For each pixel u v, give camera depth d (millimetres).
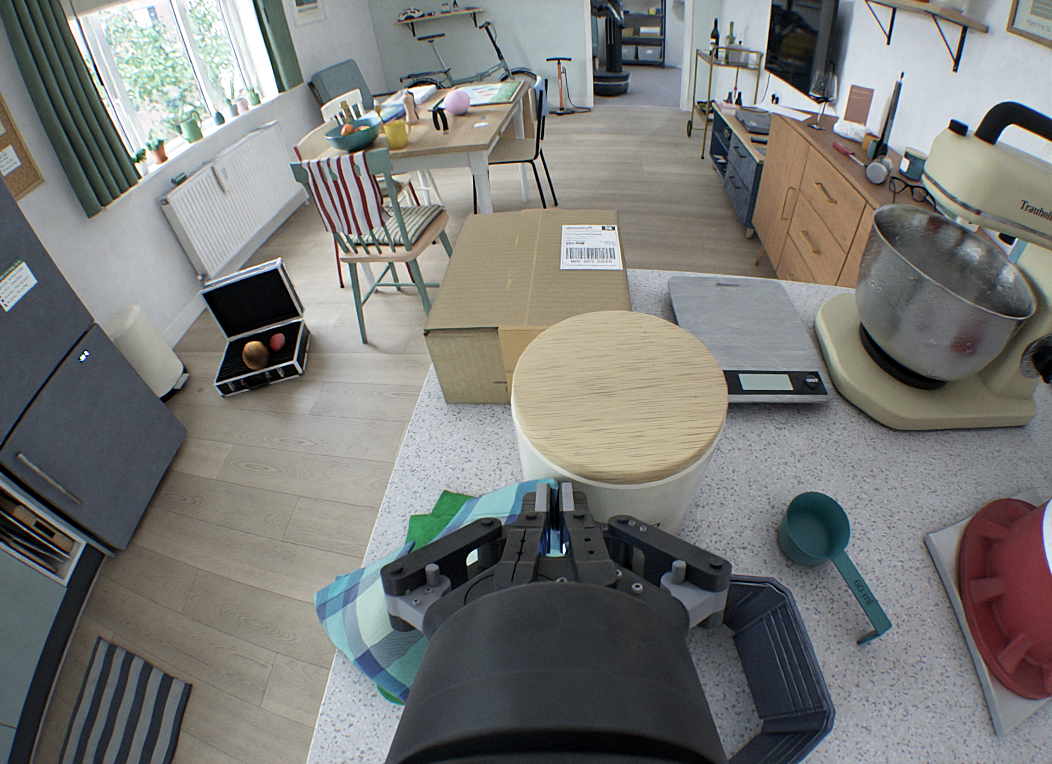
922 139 1087
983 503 329
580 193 2771
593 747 61
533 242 490
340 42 3276
